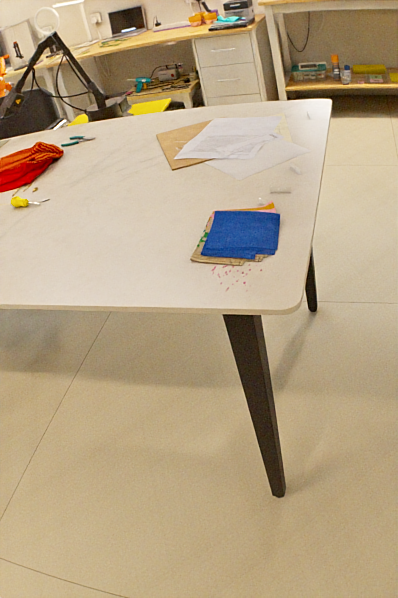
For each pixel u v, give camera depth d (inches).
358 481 52.04
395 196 95.12
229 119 56.73
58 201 48.50
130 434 63.37
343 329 70.36
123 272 36.26
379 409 58.77
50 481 59.51
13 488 59.37
